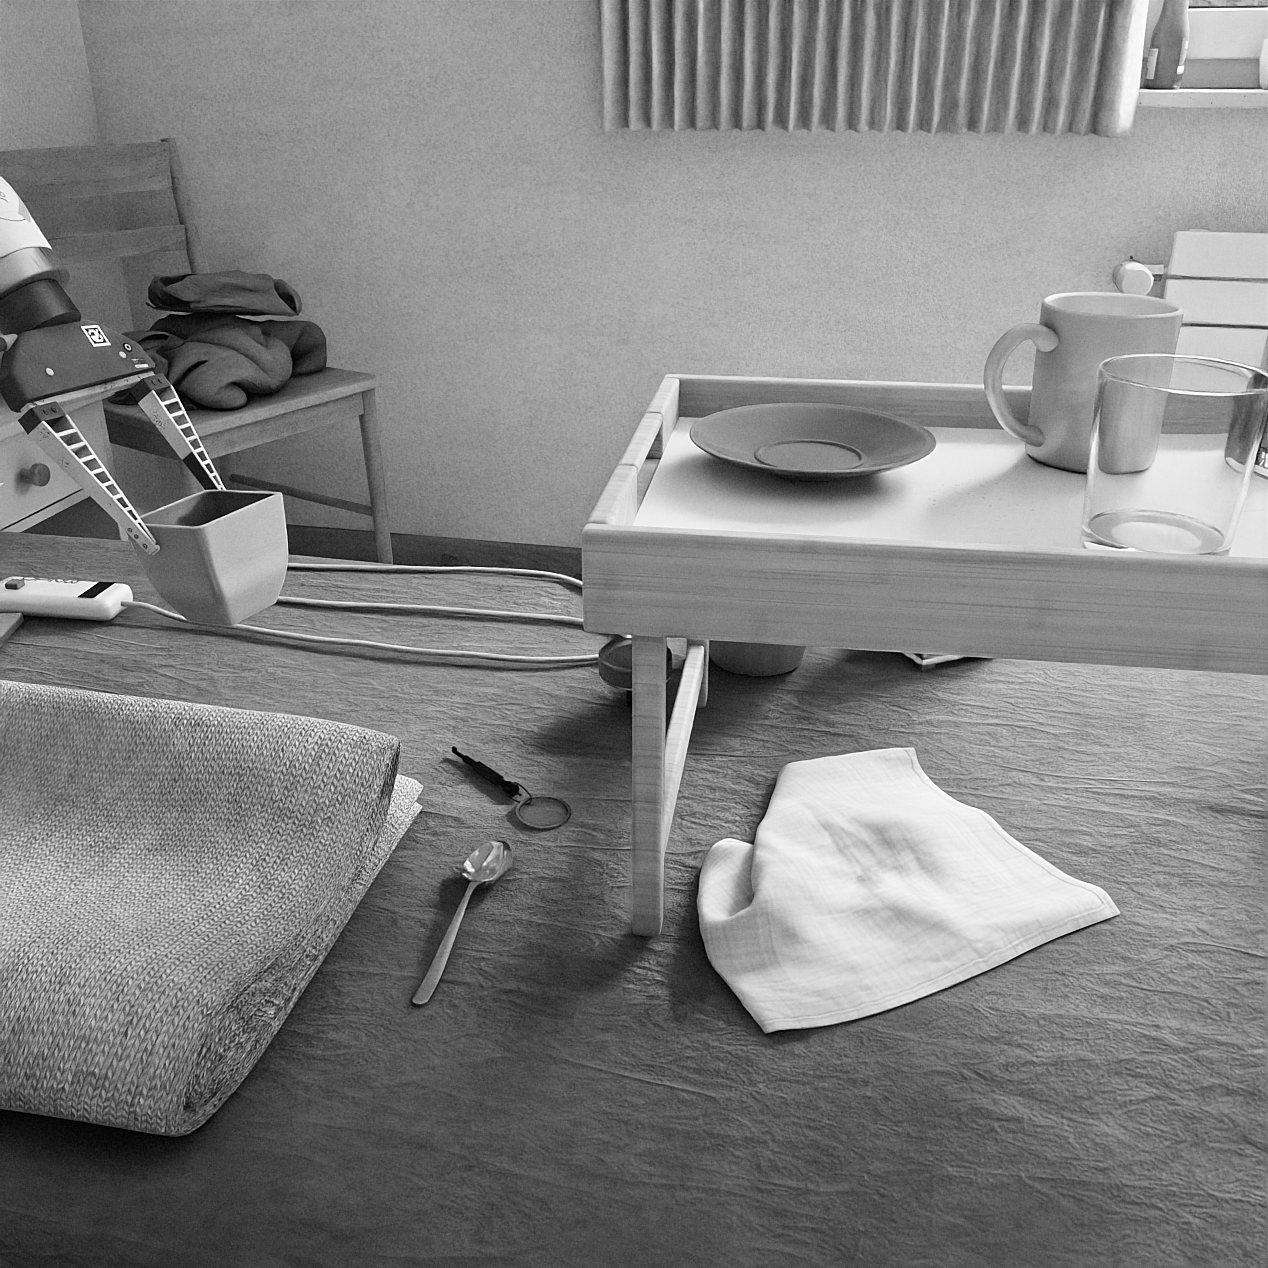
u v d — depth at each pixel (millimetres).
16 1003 566
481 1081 592
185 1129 546
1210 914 706
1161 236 1996
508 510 2465
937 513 673
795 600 569
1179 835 778
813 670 989
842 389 830
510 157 2172
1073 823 792
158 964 590
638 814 651
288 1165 547
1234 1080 593
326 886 678
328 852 696
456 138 2179
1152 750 877
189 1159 550
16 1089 545
